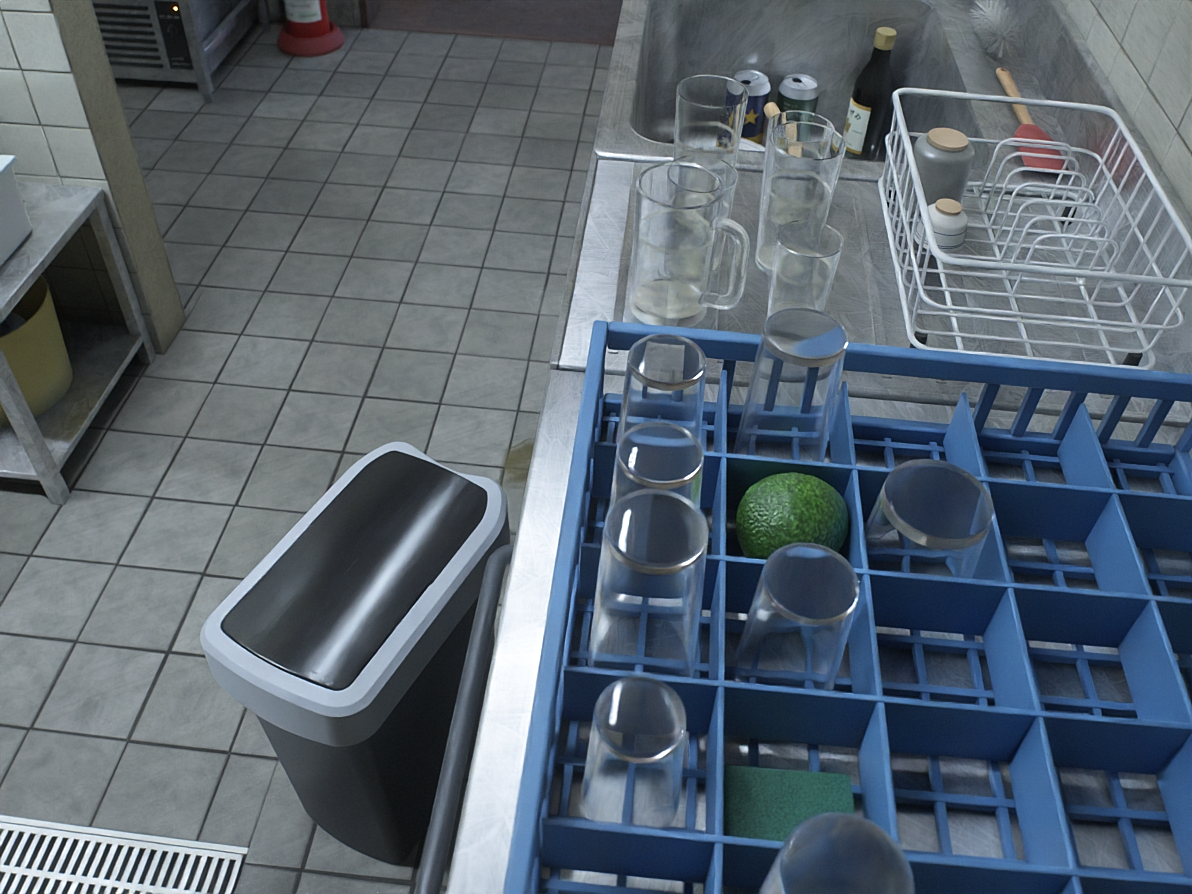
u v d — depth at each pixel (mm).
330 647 1060
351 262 2359
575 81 3065
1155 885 531
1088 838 616
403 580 1127
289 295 2263
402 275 2331
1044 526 763
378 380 2074
